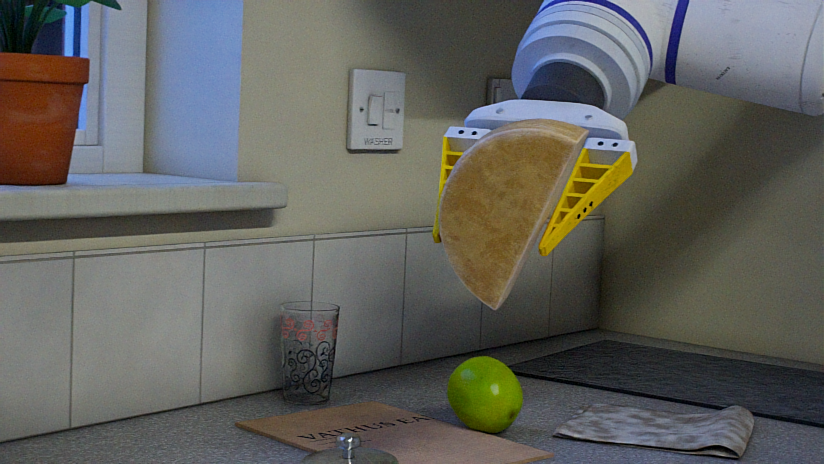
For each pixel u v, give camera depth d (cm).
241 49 131.7
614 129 95.2
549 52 100.9
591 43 98.8
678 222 179.4
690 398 142.1
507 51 166.0
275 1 134.6
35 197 110.7
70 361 118.4
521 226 88.9
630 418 131.2
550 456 117.1
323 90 141.2
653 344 176.7
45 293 115.7
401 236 152.3
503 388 122.2
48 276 115.8
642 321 183.5
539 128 86.5
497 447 118.4
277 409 130.5
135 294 123.4
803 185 168.3
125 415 123.8
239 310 133.8
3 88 112.6
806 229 168.3
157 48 139.4
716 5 102.2
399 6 149.4
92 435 117.6
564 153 86.0
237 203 128.4
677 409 138.4
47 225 116.0
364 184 147.6
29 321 114.7
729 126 174.2
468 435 122.3
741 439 122.5
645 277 182.9
